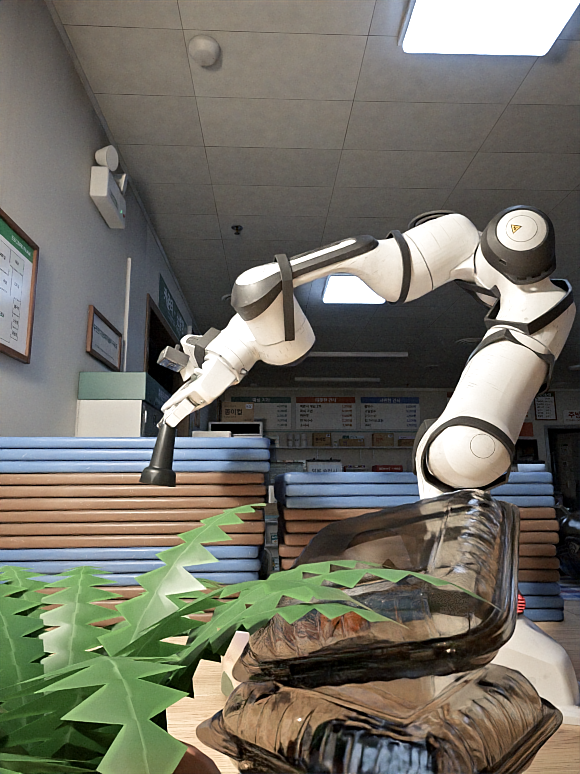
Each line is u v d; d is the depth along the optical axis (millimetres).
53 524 1113
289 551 1125
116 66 1872
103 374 1855
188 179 2562
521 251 780
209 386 827
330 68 1881
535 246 778
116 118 2136
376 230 3087
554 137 2267
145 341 2837
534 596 1122
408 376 7411
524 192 2693
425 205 2811
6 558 1100
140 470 1140
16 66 1400
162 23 1699
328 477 1146
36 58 1519
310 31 1729
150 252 2974
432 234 871
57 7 1645
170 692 148
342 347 5787
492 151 2357
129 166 2458
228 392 8183
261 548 1311
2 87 1326
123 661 168
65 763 242
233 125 2177
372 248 861
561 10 1590
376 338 5426
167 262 3456
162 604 323
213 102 2046
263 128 2195
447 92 2000
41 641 332
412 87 1973
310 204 2795
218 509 1136
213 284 3923
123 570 1102
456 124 2178
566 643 969
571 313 812
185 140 2272
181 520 1128
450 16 1605
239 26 1709
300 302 4323
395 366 6759
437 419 839
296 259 876
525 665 691
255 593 319
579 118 2151
